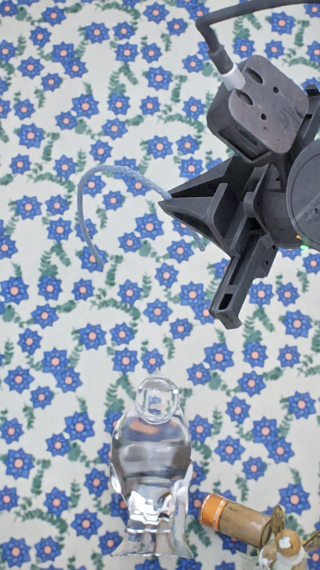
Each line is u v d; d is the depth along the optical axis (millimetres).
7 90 1106
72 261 1045
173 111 1100
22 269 1041
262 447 987
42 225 1057
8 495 970
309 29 1133
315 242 702
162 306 1031
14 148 1084
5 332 1020
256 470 980
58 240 1052
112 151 1084
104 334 1021
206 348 1017
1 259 1045
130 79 1111
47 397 1000
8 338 1018
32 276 1039
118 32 1130
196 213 831
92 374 1008
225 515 937
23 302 1030
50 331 1021
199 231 859
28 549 955
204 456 984
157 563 952
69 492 972
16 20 1133
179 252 1049
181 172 1077
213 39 713
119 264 1044
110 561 952
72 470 978
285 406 1000
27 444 985
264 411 998
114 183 1072
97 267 1043
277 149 739
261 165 757
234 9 697
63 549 955
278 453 985
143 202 1066
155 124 1095
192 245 1052
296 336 1022
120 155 1083
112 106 1101
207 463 981
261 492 973
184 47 1124
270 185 786
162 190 866
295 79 1113
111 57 1120
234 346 1018
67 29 1130
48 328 1022
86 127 1093
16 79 1110
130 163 1080
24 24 1132
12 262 1044
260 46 1126
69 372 1008
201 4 1142
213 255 1048
